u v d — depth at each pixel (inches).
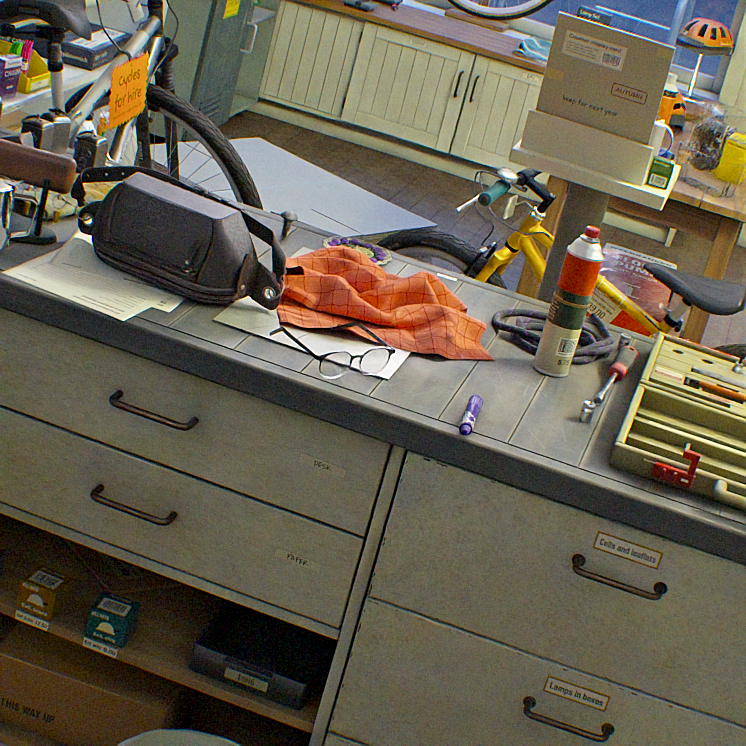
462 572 96.34
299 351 98.81
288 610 100.87
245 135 268.66
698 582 92.75
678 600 93.39
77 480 101.68
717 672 94.09
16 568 110.85
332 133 280.27
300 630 112.48
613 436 98.65
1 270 99.16
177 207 100.41
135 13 171.91
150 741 100.92
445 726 99.74
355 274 108.02
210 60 245.98
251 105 276.34
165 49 173.44
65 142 121.65
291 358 97.57
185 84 244.88
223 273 100.59
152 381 98.27
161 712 107.70
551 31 286.58
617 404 103.43
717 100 276.71
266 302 102.92
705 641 93.71
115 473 100.82
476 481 94.40
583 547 93.92
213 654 104.31
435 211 255.56
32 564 111.83
